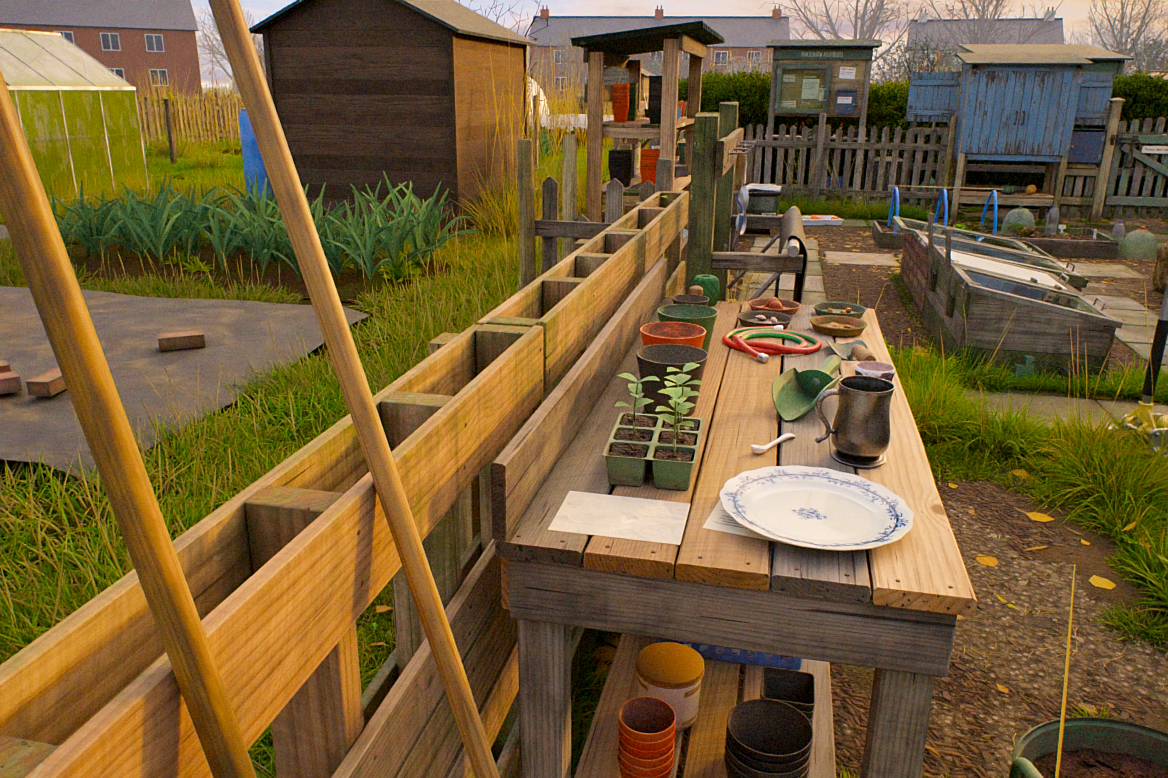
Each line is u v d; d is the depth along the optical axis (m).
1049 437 3.537
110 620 0.719
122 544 2.664
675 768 1.538
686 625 1.160
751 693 1.732
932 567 1.122
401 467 0.991
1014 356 4.501
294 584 0.782
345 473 1.101
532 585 1.192
